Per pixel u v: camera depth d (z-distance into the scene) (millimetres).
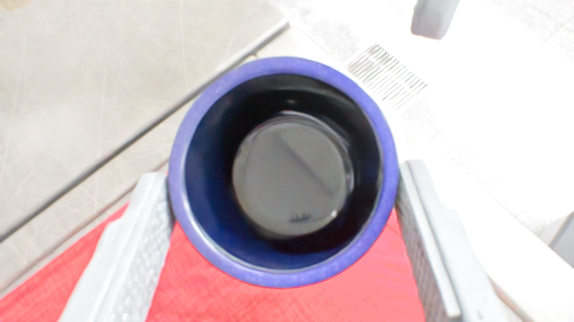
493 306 102
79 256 288
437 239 120
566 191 1108
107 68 342
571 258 836
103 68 343
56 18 370
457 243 118
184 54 338
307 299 260
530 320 239
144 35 351
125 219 139
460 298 104
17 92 344
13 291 284
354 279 261
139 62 341
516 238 255
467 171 1160
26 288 284
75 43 357
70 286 281
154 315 267
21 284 285
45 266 288
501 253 253
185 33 346
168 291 272
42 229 295
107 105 329
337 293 259
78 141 319
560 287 243
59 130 325
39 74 349
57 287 281
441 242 119
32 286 284
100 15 365
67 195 303
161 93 327
